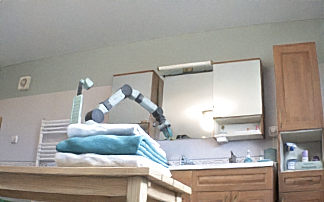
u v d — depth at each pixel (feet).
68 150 3.732
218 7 11.309
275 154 10.090
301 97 9.467
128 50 13.480
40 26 12.702
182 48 12.688
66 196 4.678
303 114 9.292
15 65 15.542
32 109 14.174
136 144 3.491
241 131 10.458
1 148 14.112
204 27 12.425
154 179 3.455
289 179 8.864
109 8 11.641
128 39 13.414
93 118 8.992
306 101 9.380
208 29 12.523
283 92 9.699
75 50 14.316
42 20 12.336
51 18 12.220
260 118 10.512
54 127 13.440
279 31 11.624
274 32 11.675
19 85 14.750
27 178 3.818
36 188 3.729
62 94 13.853
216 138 10.793
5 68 15.750
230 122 10.957
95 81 13.520
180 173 9.300
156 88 12.227
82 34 13.183
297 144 10.146
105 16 12.074
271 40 11.615
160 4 11.347
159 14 11.860
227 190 8.727
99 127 3.758
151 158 3.886
